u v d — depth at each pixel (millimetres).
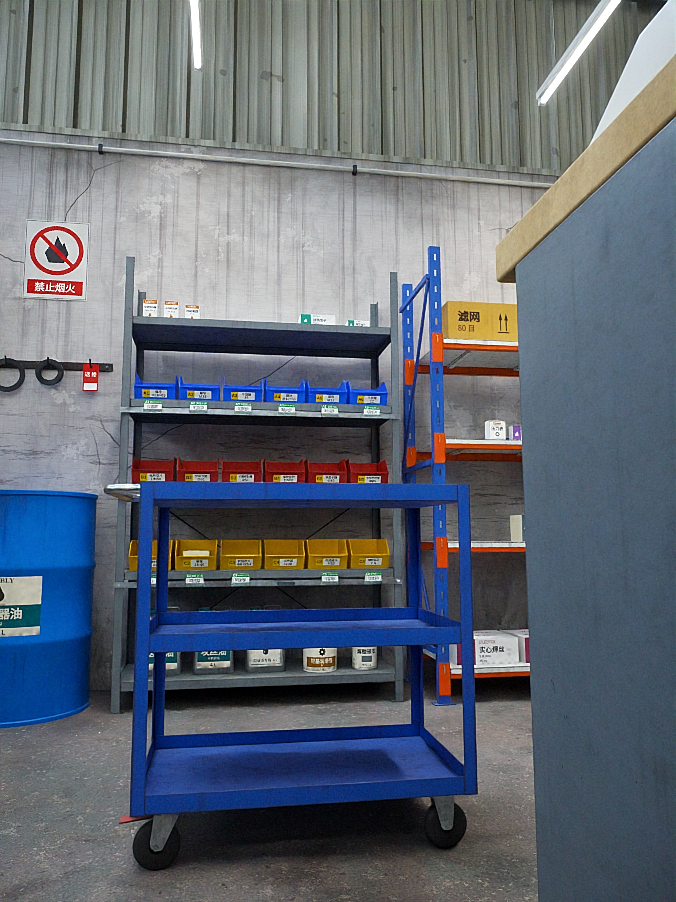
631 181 347
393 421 3066
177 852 1462
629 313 347
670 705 311
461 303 3167
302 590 3378
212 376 3435
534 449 452
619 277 357
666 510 316
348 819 1713
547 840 425
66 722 2618
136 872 1446
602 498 369
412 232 3699
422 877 1421
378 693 3084
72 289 3373
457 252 3727
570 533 403
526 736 2416
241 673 2936
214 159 3549
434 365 3044
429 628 1563
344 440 3502
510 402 3670
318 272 3588
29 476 3241
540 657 439
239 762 1743
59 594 2708
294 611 1953
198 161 3558
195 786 1576
